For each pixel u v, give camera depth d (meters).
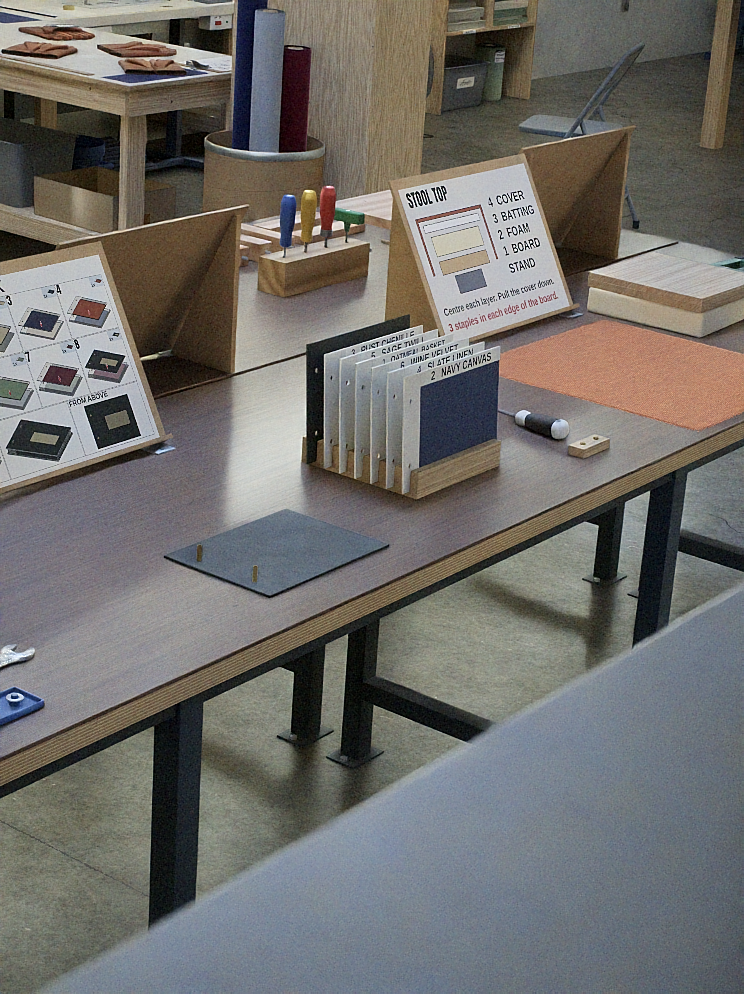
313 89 6.943
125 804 3.855
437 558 2.834
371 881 0.194
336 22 6.813
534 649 4.634
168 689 2.423
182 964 0.179
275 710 4.263
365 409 3.074
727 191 9.623
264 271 4.083
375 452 3.065
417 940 0.185
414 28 6.895
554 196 4.431
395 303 3.844
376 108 6.845
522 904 0.192
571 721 0.228
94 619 2.570
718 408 3.562
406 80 6.937
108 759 4.016
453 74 11.108
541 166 4.264
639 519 5.458
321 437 3.150
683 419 3.490
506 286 3.951
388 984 0.178
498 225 3.973
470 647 4.621
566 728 0.227
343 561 2.791
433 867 0.197
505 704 4.360
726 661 0.246
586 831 0.206
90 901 3.534
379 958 0.182
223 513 2.941
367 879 0.194
